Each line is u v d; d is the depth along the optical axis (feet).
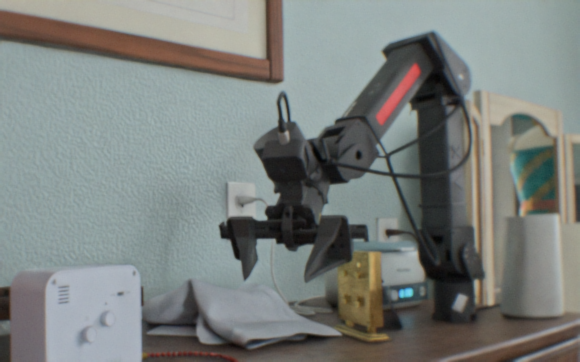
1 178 2.867
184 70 3.476
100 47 3.087
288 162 2.105
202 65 3.450
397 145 4.566
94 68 3.153
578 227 3.305
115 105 3.218
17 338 1.601
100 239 3.151
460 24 5.101
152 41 3.263
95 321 1.667
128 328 1.775
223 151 3.626
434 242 2.924
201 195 3.527
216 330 2.465
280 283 3.868
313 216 2.182
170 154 3.410
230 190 3.628
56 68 3.034
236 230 2.180
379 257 2.474
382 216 4.451
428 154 2.918
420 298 3.415
